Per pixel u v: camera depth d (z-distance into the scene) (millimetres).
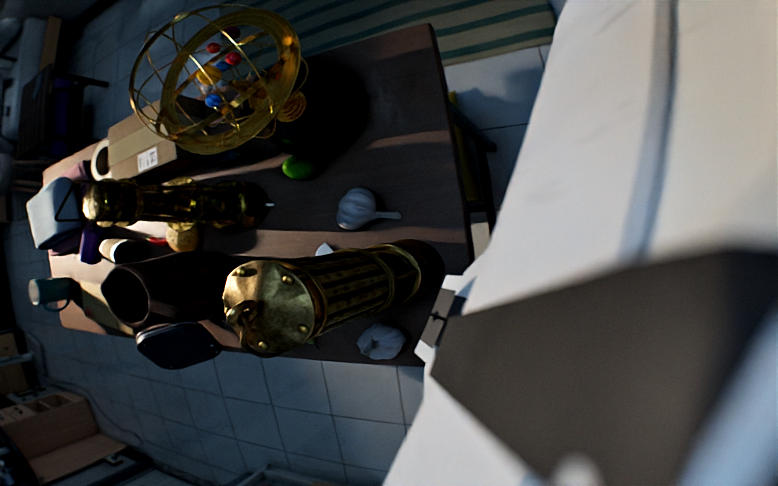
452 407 56
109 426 2319
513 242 61
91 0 1879
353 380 1419
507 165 1141
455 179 466
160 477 2019
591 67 56
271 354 314
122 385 2129
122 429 2236
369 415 1406
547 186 58
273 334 260
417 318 500
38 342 2655
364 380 1400
